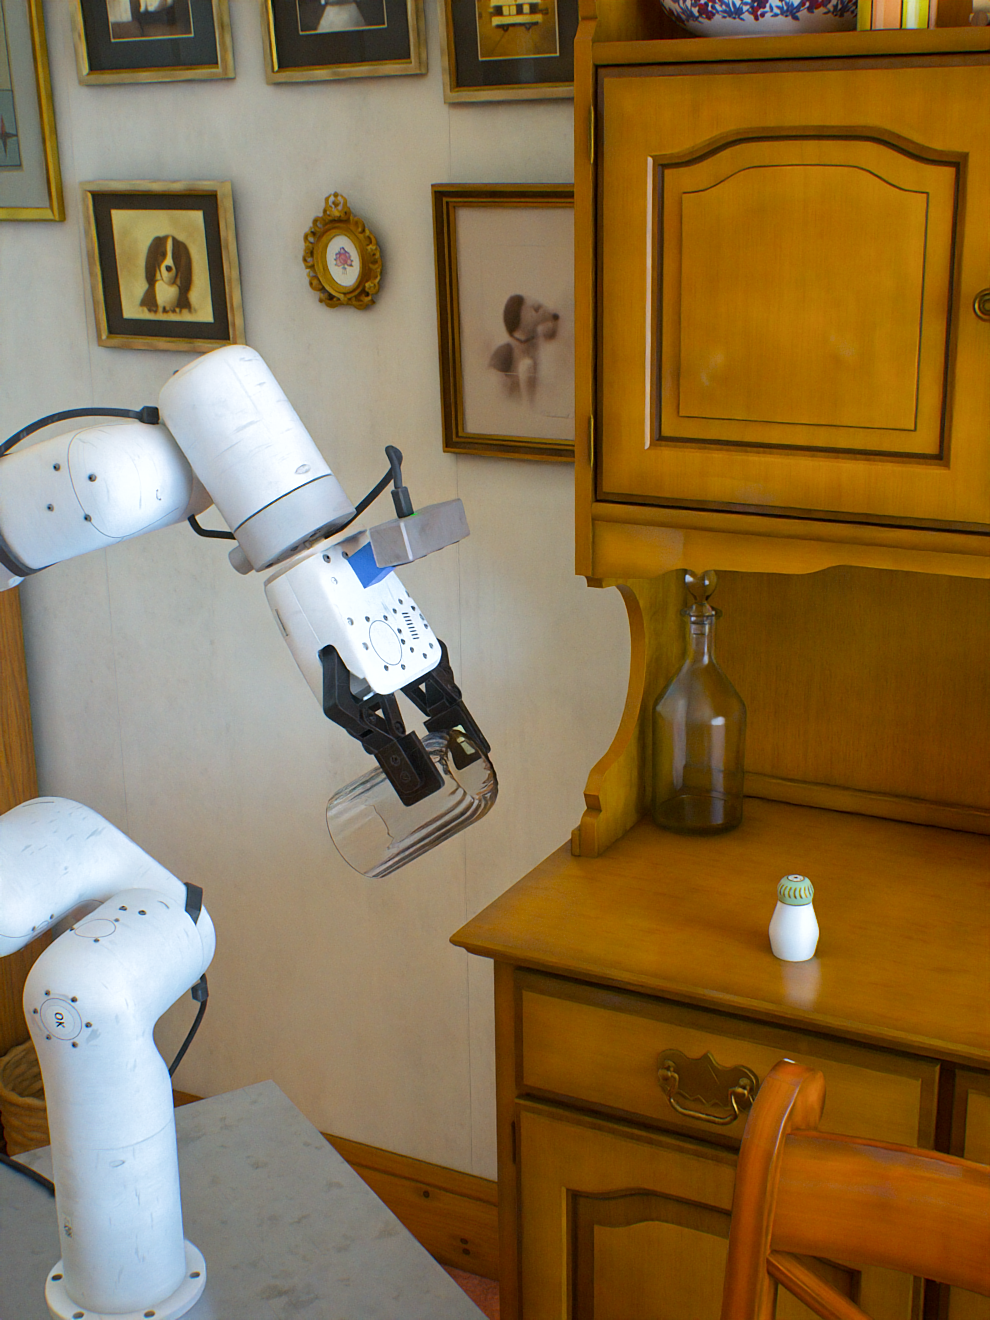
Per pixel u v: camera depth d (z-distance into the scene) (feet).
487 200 6.458
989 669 6.068
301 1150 5.168
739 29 5.262
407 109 6.622
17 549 3.623
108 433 3.555
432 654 3.722
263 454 3.545
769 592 6.374
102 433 3.549
